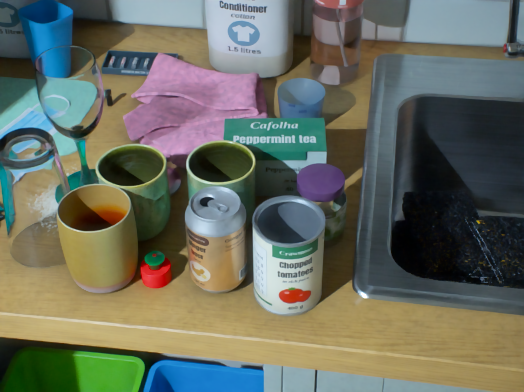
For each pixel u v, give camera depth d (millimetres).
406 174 1387
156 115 1225
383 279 1042
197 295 1031
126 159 1087
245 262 1018
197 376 1671
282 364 1005
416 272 1270
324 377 1062
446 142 1354
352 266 1061
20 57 1386
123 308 1018
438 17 1375
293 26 1332
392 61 1371
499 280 1259
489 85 1320
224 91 1286
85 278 1012
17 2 1324
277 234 1025
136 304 1022
